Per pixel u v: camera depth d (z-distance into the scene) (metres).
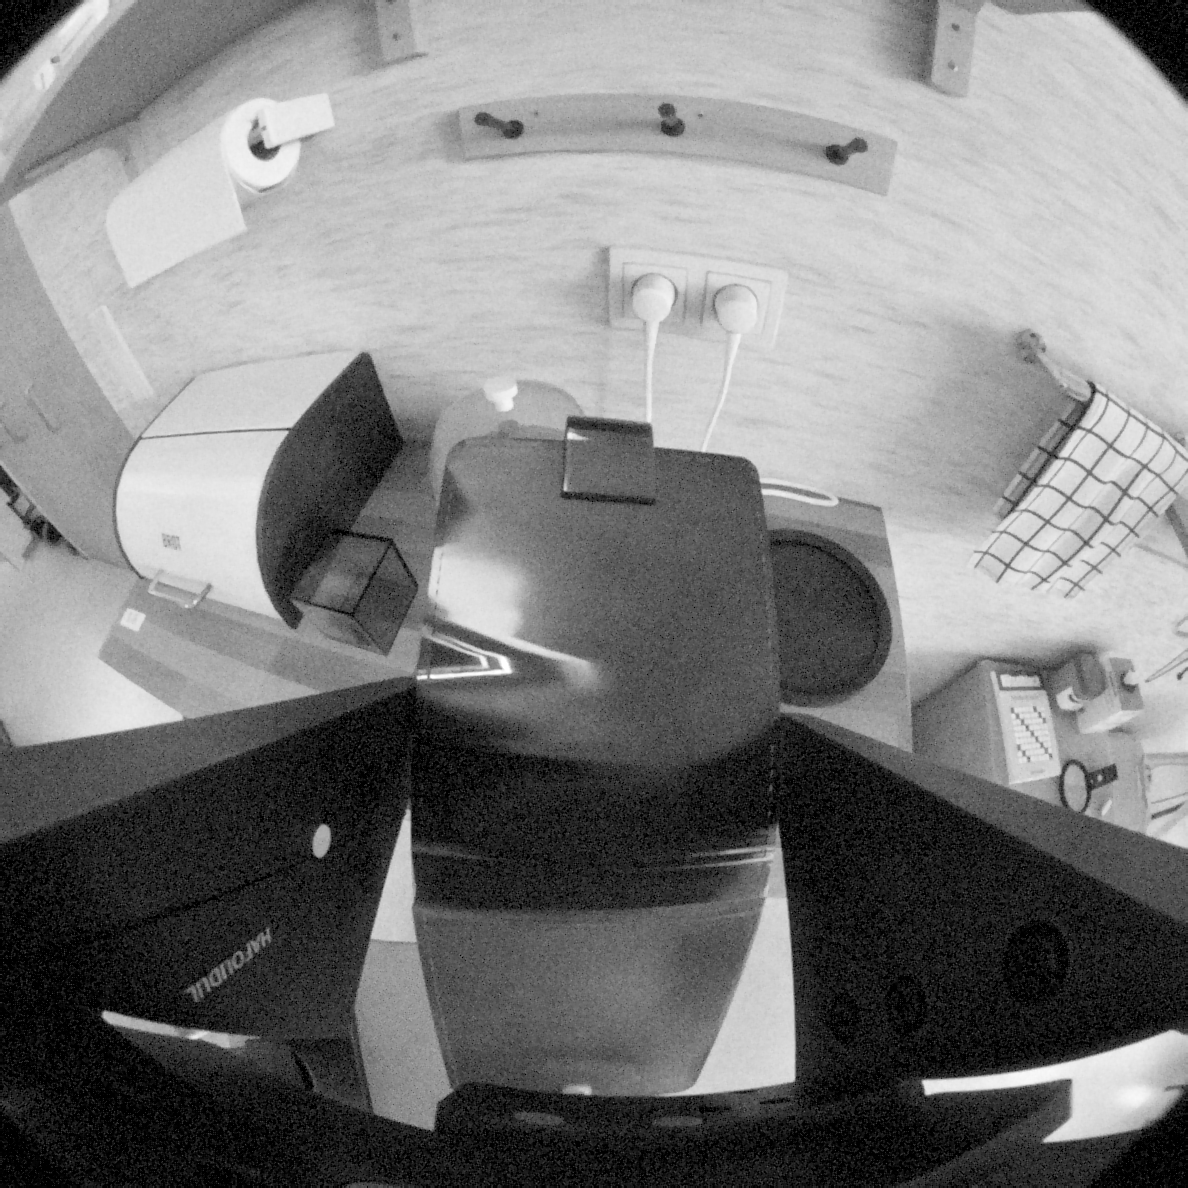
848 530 0.473
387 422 0.523
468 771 0.082
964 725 0.685
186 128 0.191
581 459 0.101
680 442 0.503
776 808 0.084
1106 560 0.329
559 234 0.329
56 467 0.891
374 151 0.263
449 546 0.094
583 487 0.099
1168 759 0.862
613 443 0.103
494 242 0.343
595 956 0.079
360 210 0.316
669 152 0.239
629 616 0.093
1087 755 0.528
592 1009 0.080
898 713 0.361
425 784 0.080
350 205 0.311
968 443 0.379
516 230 0.330
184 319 0.428
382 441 0.523
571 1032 0.081
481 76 0.204
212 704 0.388
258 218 0.313
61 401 0.597
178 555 0.407
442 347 0.453
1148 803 0.583
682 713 0.088
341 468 0.459
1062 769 0.520
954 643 0.677
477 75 0.203
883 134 0.179
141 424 0.641
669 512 0.101
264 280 0.384
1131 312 0.166
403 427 0.568
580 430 0.103
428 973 0.077
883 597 0.401
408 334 0.443
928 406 0.366
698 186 0.268
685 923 0.080
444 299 0.401
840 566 0.429
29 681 1.300
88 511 1.125
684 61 0.178
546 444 0.104
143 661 0.415
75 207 0.217
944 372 0.330
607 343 0.418
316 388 0.414
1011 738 0.567
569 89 0.212
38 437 0.751
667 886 0.080
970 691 0.690
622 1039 0.082
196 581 0.425
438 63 0.191
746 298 0.320
